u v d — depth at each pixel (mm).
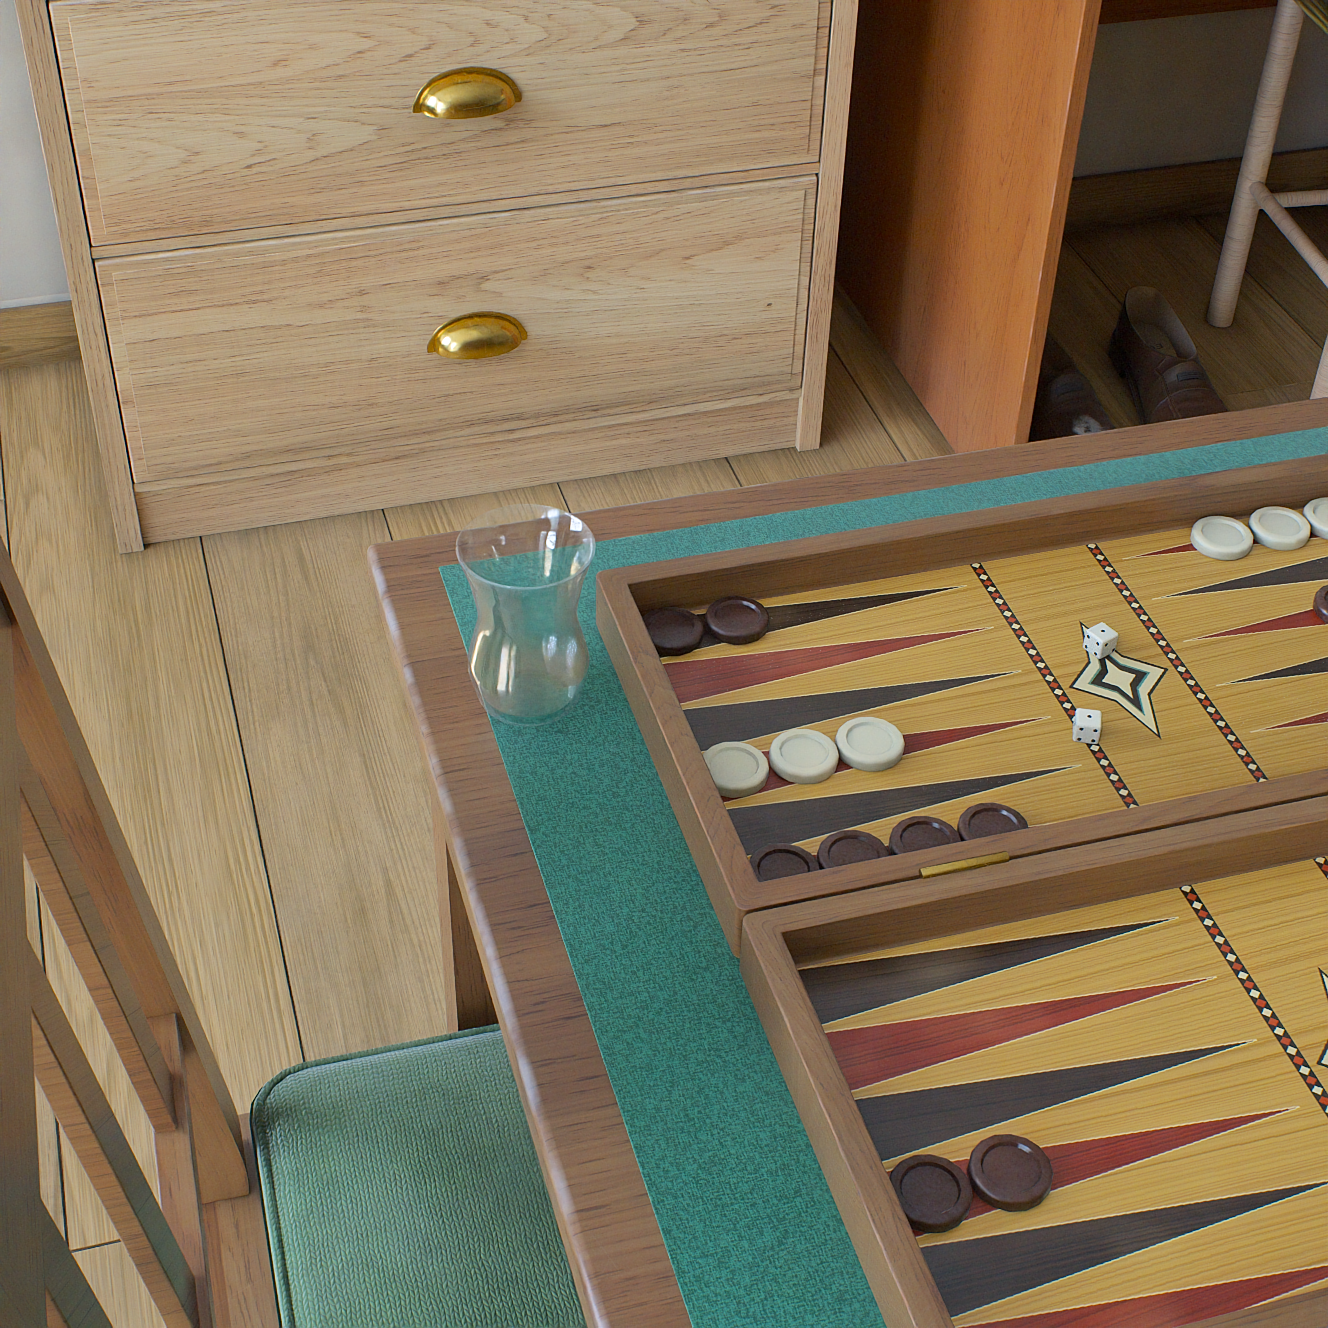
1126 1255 679
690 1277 678
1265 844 806
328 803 1860
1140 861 790
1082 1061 739
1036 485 1022
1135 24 2530
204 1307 836
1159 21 2537
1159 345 2435
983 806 828
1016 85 1996
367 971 1712
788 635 915
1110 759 859
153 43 1795
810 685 890
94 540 2145
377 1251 984
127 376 1999
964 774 850
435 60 1879
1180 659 909
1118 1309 663
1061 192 1959
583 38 1906
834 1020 751
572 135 1966
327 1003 1685
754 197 2069
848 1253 686
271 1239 1000
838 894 773
